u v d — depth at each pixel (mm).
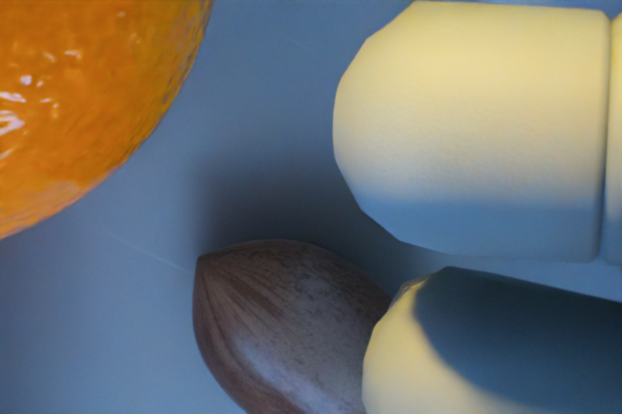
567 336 115
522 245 101
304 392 161
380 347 122
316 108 178
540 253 102
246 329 161
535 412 113
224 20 173
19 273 179
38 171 113
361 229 184
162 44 116
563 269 190
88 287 181
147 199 178
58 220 178
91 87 110
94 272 180
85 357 184
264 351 160
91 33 107
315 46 176
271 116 178
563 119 95
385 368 120
